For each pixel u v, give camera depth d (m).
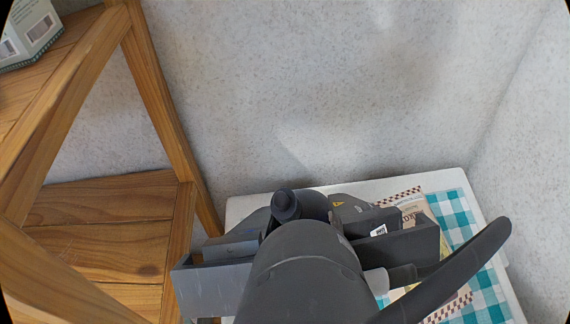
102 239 0.429
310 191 0.234
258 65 0.391
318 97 0.439
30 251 0.132
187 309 0.136
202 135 0.473
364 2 0.335
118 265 0.400
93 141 0.453
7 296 0.115
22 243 0.127
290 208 0.195
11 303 0.125
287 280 0.078
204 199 0.544
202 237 0.721
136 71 0.330
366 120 0.481
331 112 0.463
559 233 0.344
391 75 0.417
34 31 0.204
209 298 0.134
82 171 0.506
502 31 0.359
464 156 0.577
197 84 0.402
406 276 0.112
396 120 0.485
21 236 0.127
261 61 0.387
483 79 0.426
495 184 0.503
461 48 0.383
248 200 0.523
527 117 0.399
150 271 0.395
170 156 0.446
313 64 0.397
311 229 0.115
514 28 0.355
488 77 0.423
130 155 0.489
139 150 0.482
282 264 0.089
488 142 0.519
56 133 0.165
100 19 0.246
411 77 0.421
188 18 0.330
